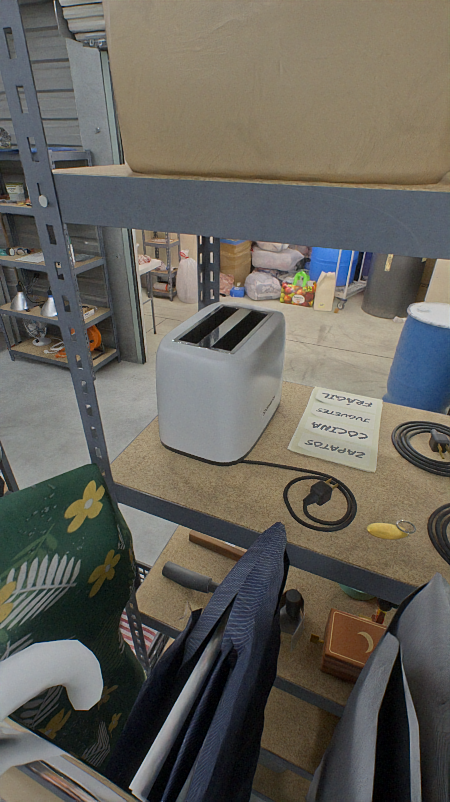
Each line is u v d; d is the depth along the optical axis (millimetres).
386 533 533
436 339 2480
